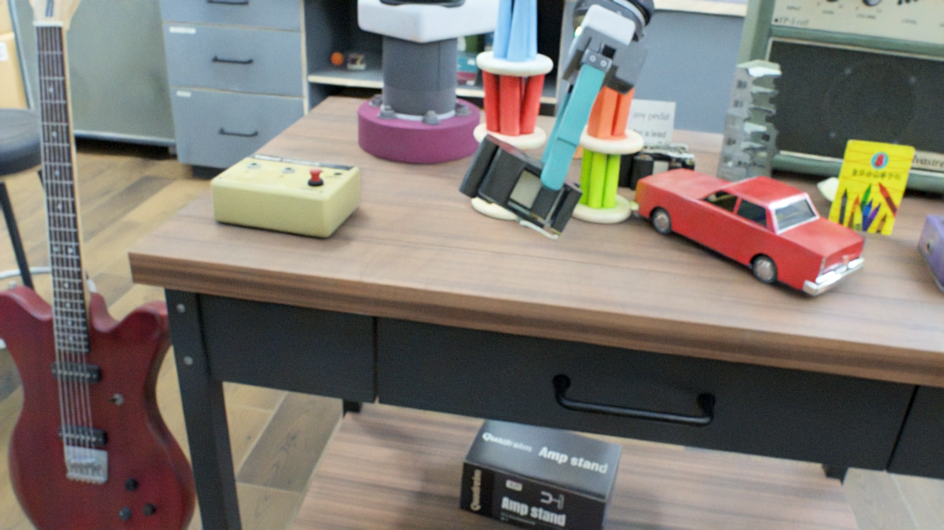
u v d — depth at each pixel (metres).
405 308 0.682
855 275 0.744
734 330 0.643
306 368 0.761
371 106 1.015
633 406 0.719
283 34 2.646
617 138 0.807
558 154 0.586
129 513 1.171
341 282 0.681
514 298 0.664
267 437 1.648
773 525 1.230
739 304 0.677
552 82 2.854
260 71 2.717
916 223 0.881
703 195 0.755
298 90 2.726
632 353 0.695
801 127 0.953
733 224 0.726
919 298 0.707
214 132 2.846
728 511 1.255
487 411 0.747
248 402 1.753
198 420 0.805
